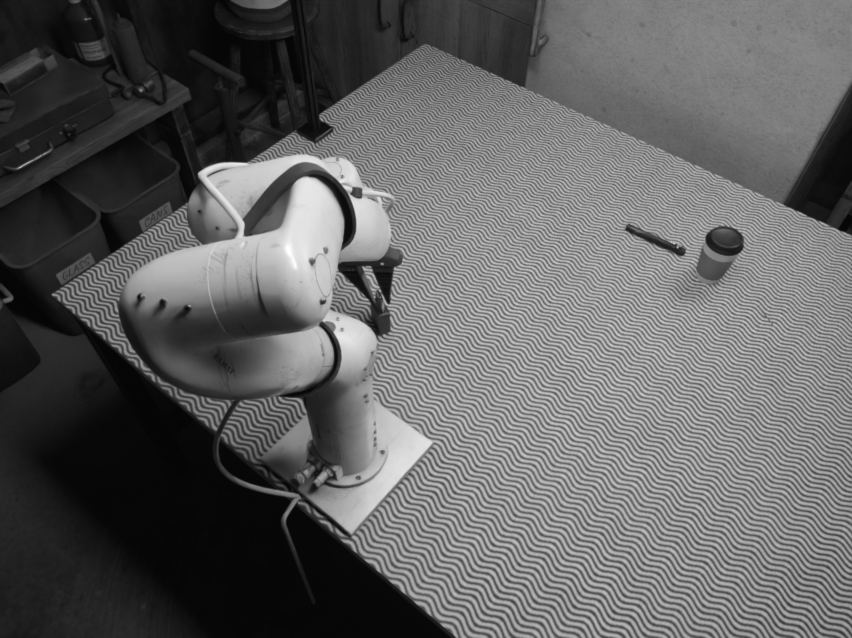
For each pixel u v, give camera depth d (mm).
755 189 1572
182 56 2454
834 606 962
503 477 1075
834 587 978
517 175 1502
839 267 1347
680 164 1528
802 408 1154
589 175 1504
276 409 1145
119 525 1781
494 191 1471
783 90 1398
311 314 555
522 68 2007
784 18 1315
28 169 1710
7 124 1653
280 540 1761
